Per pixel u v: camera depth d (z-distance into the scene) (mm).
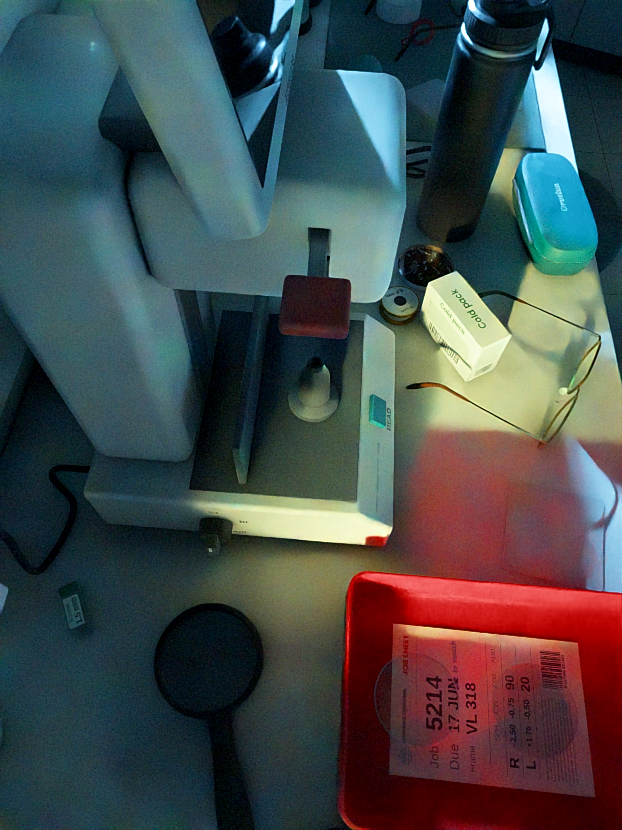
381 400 521
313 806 435
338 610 502
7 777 440
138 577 512
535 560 524
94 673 475
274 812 433
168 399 394
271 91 236
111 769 443
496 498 554
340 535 499
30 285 295
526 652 481
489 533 537
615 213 1224
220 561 520
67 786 438
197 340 440
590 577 518
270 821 430
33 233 264
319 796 438
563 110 837
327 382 472
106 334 327
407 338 640
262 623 496
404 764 442
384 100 293
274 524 488
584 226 663
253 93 213
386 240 280
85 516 537
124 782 440
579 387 615
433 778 438
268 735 456
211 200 214
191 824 428
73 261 278
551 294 674
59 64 290
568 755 447
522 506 548
